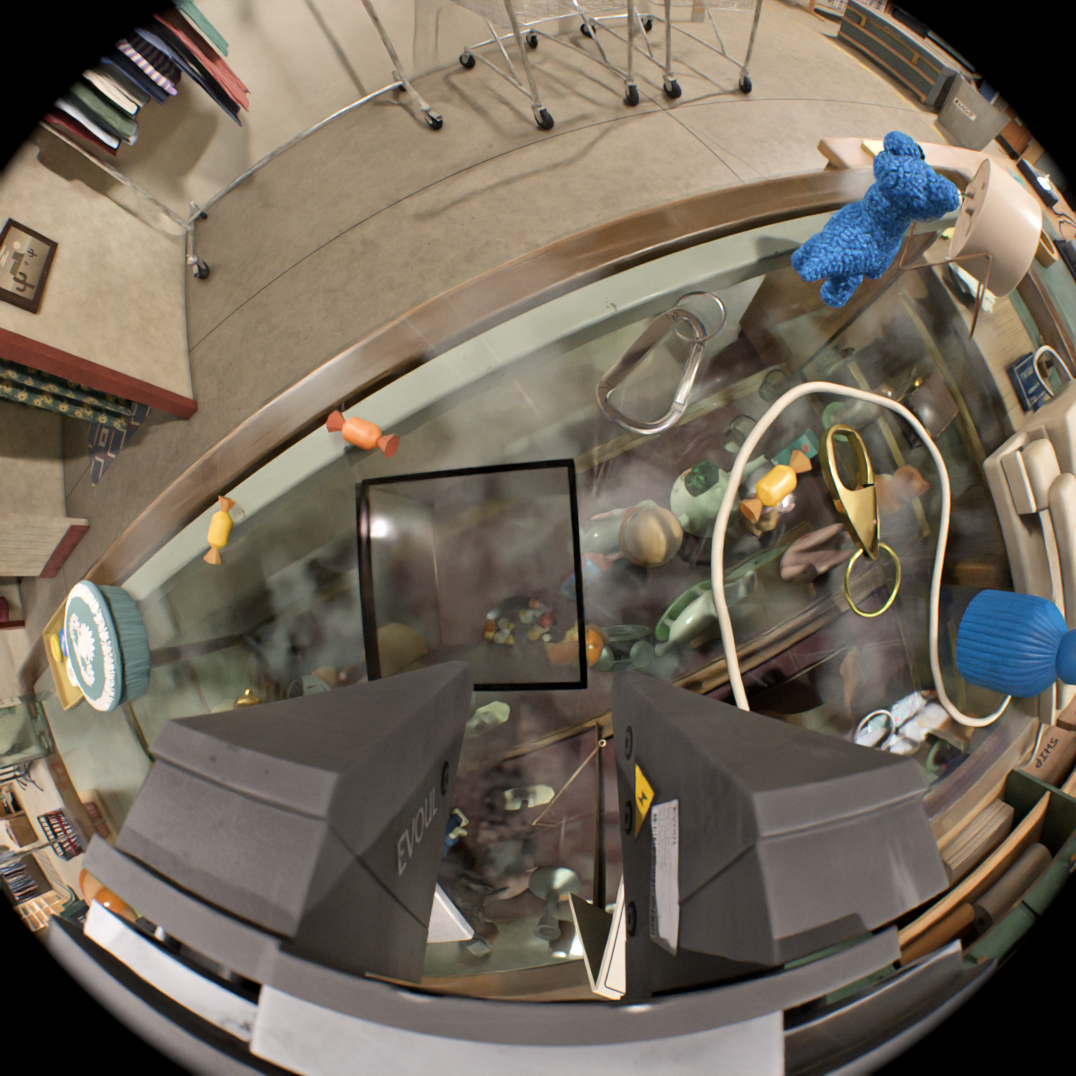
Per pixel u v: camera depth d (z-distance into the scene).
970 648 0.172
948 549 0.614
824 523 0.799
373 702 0.068
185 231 1.502
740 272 0.238
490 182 1.269
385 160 1.340
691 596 0.612
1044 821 0.474
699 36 1.194
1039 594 0.156
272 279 1.371
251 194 1.446
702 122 1.177
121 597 0.254
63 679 0.283
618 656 0.725
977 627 0.169
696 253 0.234
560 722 0.853
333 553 1.270
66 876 1.748
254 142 1.291
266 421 0.284
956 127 0.854
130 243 1.062
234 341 1.378
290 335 1.337
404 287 1.284
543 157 1.249
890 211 0.136
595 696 0.847
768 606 0.657
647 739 0.081
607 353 1.189
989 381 0.365
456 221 1.275
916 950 0.492
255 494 0.266
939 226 0.217
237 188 1.471
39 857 1.951
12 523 0.991
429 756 0.076
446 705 0.091
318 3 0.662
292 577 1.287
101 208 0.836
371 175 1.343
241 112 1.070
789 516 0.811
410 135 1.336
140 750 1.396
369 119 1.380
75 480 1.536
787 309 0.827
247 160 1.372
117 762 1.433
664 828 0.060
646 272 0.238
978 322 0.357
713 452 0.837
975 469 0.478
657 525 0.364
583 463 0.885
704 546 0.832
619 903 0.167
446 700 0.091
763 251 0.228
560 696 0.856
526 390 1.214
